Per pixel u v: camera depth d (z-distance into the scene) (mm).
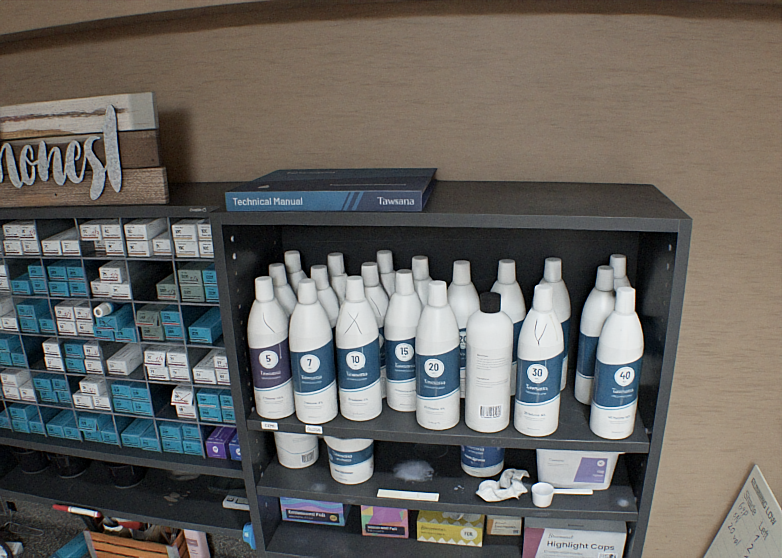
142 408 1361
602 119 1222
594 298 1185
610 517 1165
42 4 1148
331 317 1230
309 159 1344
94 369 1355
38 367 1491
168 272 1419
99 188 1175
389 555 1311
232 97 1325
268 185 1137
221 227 1094
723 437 1397
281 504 1411
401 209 1049
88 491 1510
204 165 1385
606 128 1226
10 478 1546
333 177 1207
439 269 1366
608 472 1206
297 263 1326
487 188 1220
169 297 1267
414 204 1043
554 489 1193
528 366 1103
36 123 1164
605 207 1047
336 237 1380
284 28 1262
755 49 1127
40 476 1561
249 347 1195
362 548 1333
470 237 1333
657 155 1226
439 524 1327
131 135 1142
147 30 1305
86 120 1146
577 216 991
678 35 1145
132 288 1273
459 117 1267
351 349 1163
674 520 1489
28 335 1454
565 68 1202
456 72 1239
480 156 1285
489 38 1207
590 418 1152
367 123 1300
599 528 1230
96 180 1171
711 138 1197
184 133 1368
